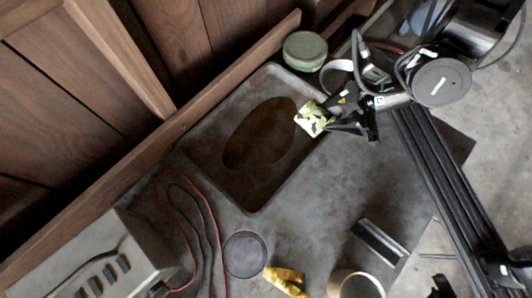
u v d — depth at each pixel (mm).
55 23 367
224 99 664
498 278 456
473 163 1554
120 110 559
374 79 354
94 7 312
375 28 1434
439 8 1141
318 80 707
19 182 476
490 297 471
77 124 498
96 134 549
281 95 683
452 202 541
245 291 504
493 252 496
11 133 413
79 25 383
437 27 336
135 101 577
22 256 451
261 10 731
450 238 532
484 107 1711
